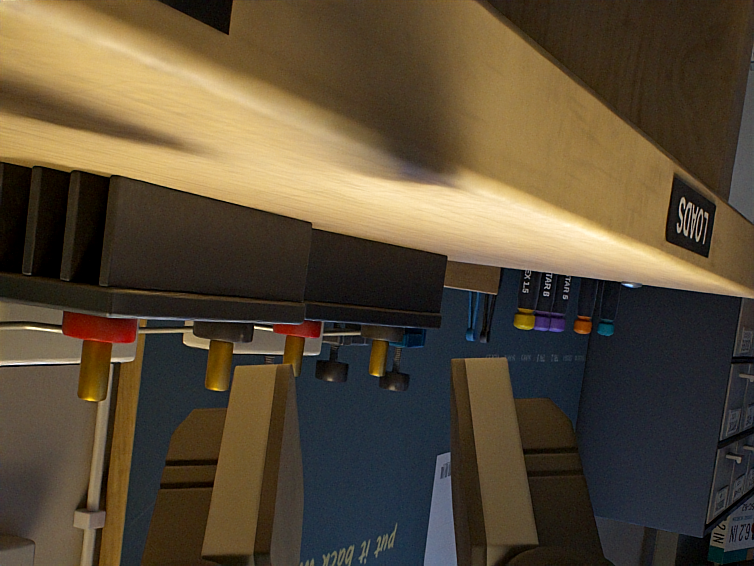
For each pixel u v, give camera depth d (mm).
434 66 115
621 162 186
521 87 139
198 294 222
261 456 127
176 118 102
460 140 124
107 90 90
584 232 179
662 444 1272
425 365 848
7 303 218
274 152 120
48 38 71
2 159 192
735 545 1860
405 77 109
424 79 113
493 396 136
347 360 730
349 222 243
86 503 545
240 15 83
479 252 307
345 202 182
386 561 840
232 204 229
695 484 1260
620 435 1289
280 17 88
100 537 559
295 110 93
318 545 735
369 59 102
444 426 903
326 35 95
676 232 233
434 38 114
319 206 202
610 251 218
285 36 89
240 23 83
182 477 131
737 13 356
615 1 370
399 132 110
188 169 159
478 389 137
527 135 143
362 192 157
